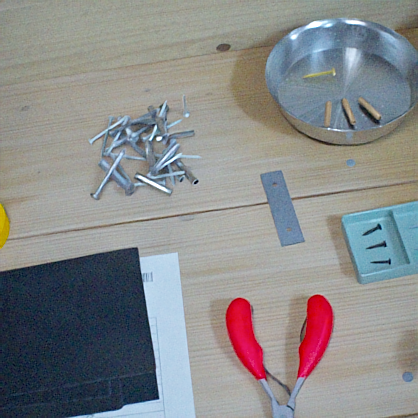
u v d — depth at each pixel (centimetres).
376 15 82.6
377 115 75.2
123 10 78.5
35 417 61.9
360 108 76.8
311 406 61.1
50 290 68.5
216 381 63.0
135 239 71.5
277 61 78.9
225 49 84.2
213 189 74.1
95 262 69.5
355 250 68.6
